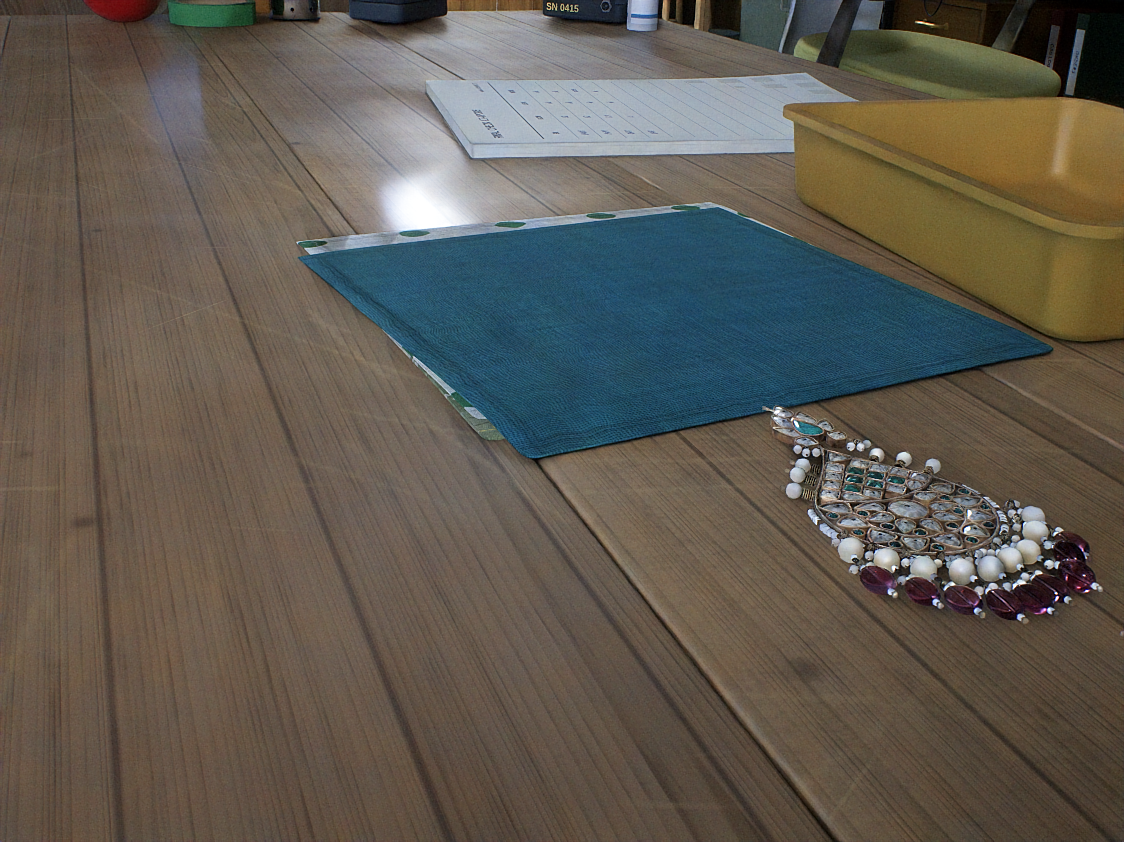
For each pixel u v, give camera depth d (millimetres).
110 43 1049
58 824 206
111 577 277
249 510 307
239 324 428
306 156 673
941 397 386
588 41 1147
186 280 471
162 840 203
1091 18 3003
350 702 238
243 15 1174
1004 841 209
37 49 1006
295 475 325
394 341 414
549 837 206
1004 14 3190
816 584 282
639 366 392
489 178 637
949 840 208
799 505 317
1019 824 212
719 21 6023
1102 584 286
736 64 1037
